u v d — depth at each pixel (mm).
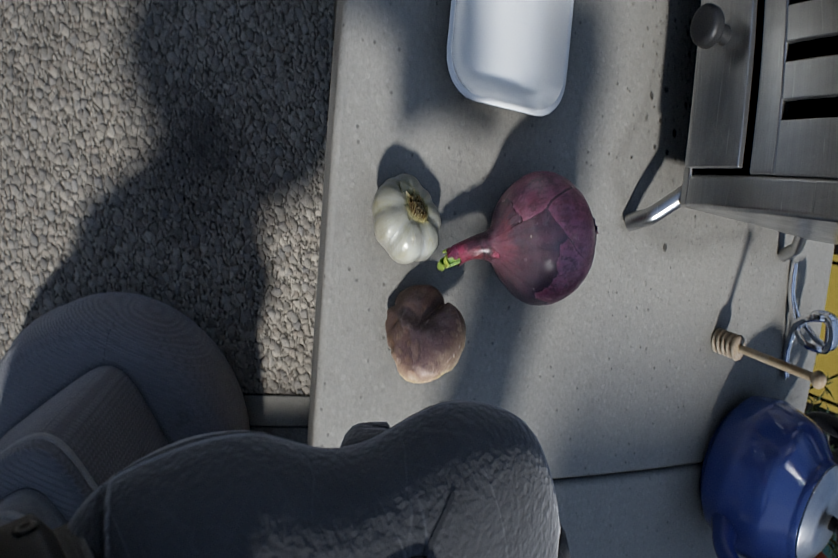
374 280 302
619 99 337
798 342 452
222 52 877
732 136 269
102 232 859
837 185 207
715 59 282
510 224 270
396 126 291
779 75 241
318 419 306
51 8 765
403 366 280
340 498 65
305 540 60
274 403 1012
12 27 743
